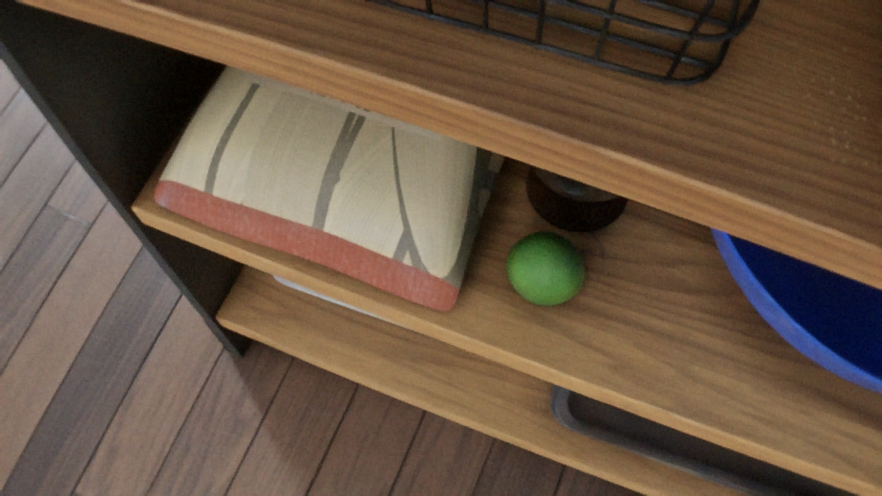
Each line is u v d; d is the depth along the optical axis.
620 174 0.286
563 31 0.303
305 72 0.310
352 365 0.756
